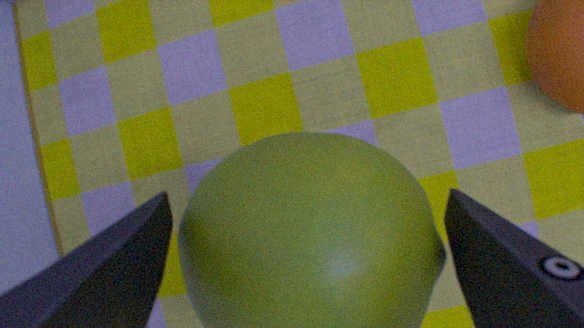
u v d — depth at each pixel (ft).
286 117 0.798
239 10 0.807
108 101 0.860
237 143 0.815
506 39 0.726
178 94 0.833
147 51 0.842
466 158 0.745
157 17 0.836
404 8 0.755
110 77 0.857
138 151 0.851
